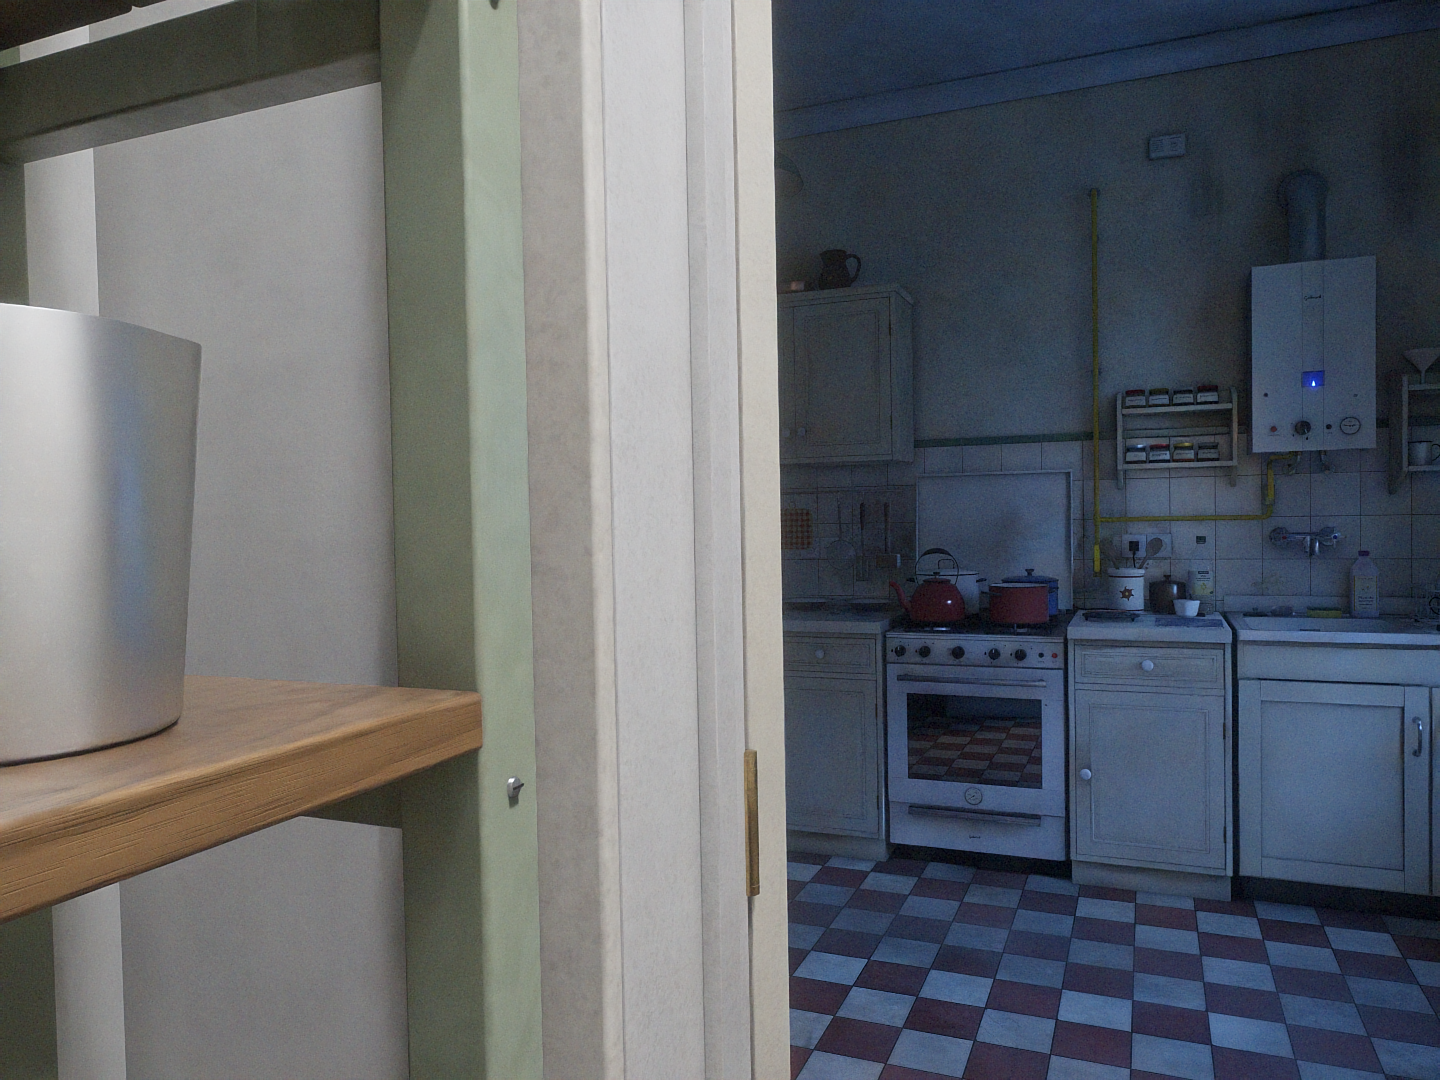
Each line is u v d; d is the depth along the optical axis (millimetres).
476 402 370
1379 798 3002
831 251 4042
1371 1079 2189
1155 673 3219
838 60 3719
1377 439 3473
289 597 561
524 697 396
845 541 4166
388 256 381
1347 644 3030
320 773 296
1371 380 3283
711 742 562
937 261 4033
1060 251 3854
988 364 3970
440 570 376
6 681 264
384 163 381
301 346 552
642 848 503
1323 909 3111
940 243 4026
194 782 257
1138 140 3737
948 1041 2379
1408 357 3350
